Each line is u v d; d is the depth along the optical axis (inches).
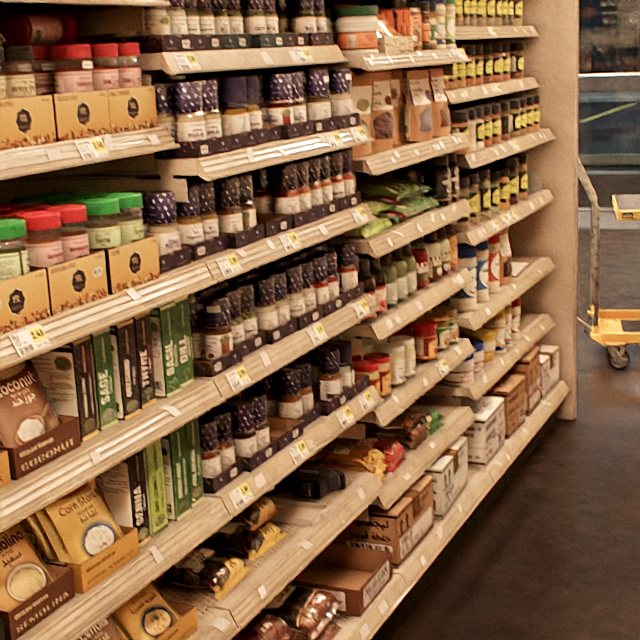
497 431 129.14
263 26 81.74
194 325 76.08
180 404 69.33
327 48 90.57
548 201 147.67
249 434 79.30
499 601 107.99
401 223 104.42
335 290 90.78
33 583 59.83
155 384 69.74
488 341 131.03
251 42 81.08
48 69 64.21
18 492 56.11
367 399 96.14
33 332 56.29
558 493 132.93
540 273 146.98
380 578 97.75
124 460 66.41
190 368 72.36
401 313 102.76
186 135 70.60
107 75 65.83
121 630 70.92
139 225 65.35
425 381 109.07
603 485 134.66
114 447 63.02
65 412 62.20
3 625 56.44
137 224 65.20
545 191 149.39
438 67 116.54
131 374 65.91
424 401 125.73
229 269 73.18
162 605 73.02
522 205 138.85
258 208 84.25
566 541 120.16
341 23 94.46
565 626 102.82
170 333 69.44
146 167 71.38
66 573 61.17
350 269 94.30
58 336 57.77
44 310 57.70
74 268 59.81
